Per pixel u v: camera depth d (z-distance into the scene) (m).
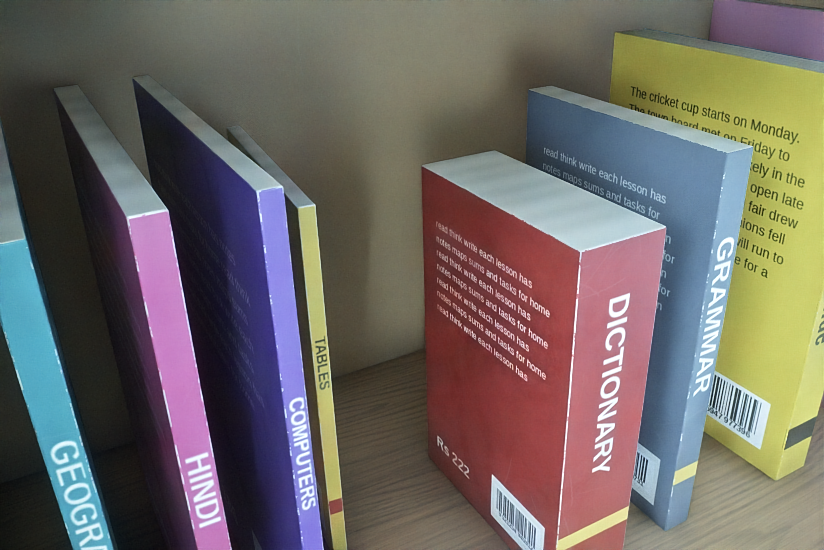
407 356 0.580
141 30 0.405
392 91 0.493
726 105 0.414
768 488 0.441
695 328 0.358
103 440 0.487
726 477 0.451
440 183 0.378
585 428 0.338
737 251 0.432
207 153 0.251
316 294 0.335
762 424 0.445
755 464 0.457
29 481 0.463
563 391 0.326
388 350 0.574
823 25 0.442
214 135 0.260
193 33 0.419
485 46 0.514
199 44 0.423
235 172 0.225
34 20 0.378
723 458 0.466
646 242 0.310
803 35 0.455
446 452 0.450
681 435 0.384
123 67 0.408
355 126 0.489
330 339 0.544
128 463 0.477
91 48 0.397
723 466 0.459
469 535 0.416
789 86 0.378
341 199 0.505
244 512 0.366
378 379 0.554
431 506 0.437
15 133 0.394
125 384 0.377
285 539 0.293
